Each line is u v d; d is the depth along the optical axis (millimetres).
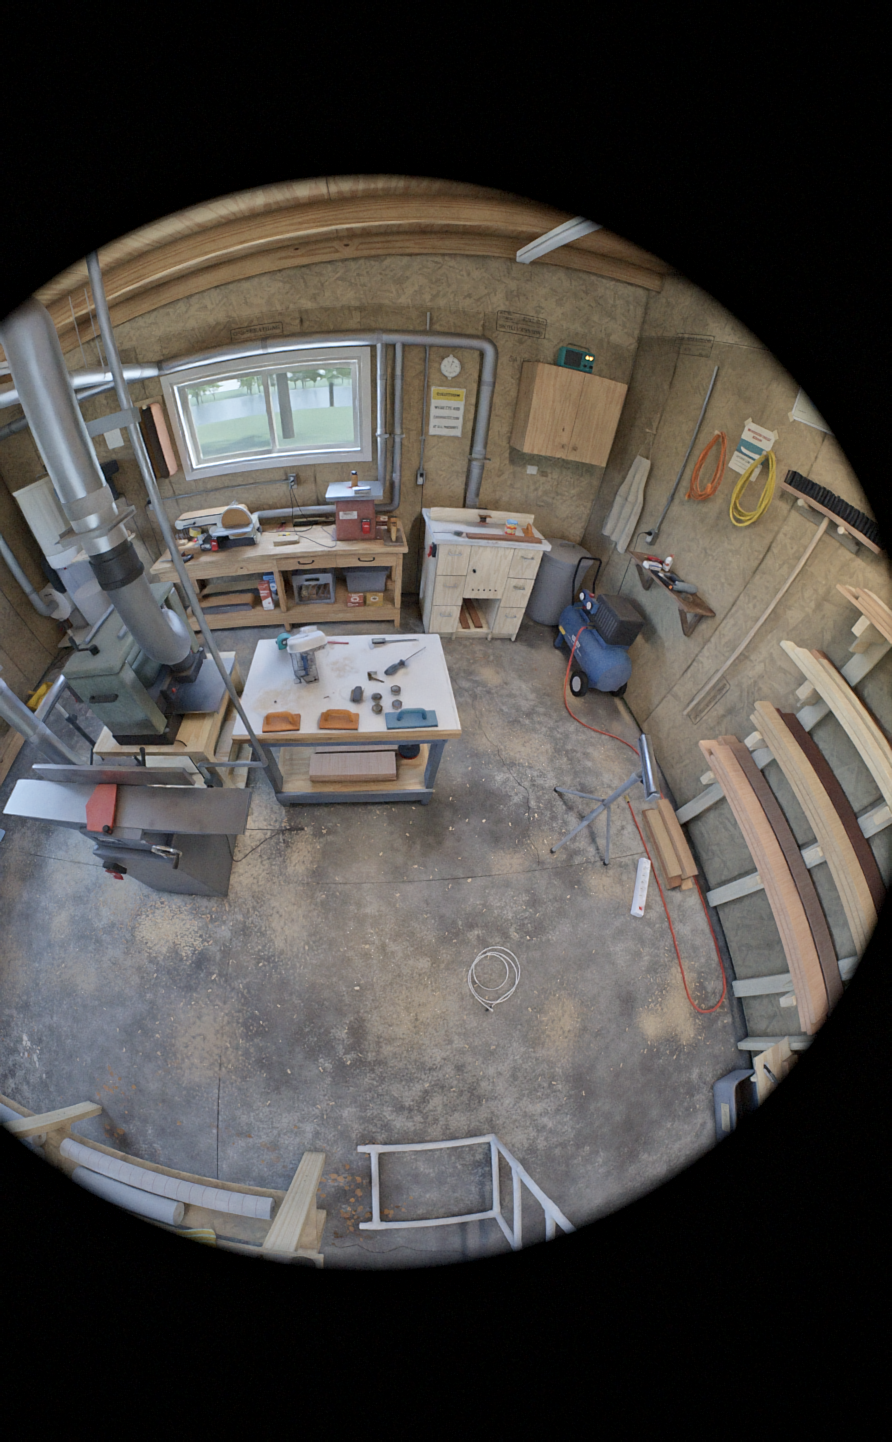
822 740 891
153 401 1774
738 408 950
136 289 1038
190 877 1334
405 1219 696
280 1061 1158
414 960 1445
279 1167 850
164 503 2431
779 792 1114
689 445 1367
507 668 2629
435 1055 1175
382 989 1367
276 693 1443
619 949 1384
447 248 1066
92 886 1602
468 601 3004
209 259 989
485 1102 1026
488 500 2547
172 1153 828
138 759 1149
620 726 2261
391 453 2269
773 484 908
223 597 2836
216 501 2483
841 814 704
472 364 1734
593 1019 1196
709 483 1320
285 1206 545
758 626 1175
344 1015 1295
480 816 1893
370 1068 1149
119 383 391
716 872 1460
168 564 2332
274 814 1920
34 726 1102
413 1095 1069
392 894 1645
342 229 934
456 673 2594
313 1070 1140
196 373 1685
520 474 2352
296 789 1798
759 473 987
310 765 1801
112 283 781
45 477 1783
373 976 1404
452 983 1372
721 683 1493
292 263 1135
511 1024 1234
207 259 982
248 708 1395
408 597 3245
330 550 2314
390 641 1632
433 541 2319
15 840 1723
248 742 1324
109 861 1201
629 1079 983
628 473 1895
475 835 1825
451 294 1368
